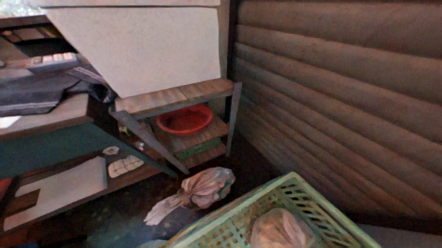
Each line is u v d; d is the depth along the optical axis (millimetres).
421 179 304
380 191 395
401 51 245
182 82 392
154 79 346
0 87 305
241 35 546
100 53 257
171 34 284
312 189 297
